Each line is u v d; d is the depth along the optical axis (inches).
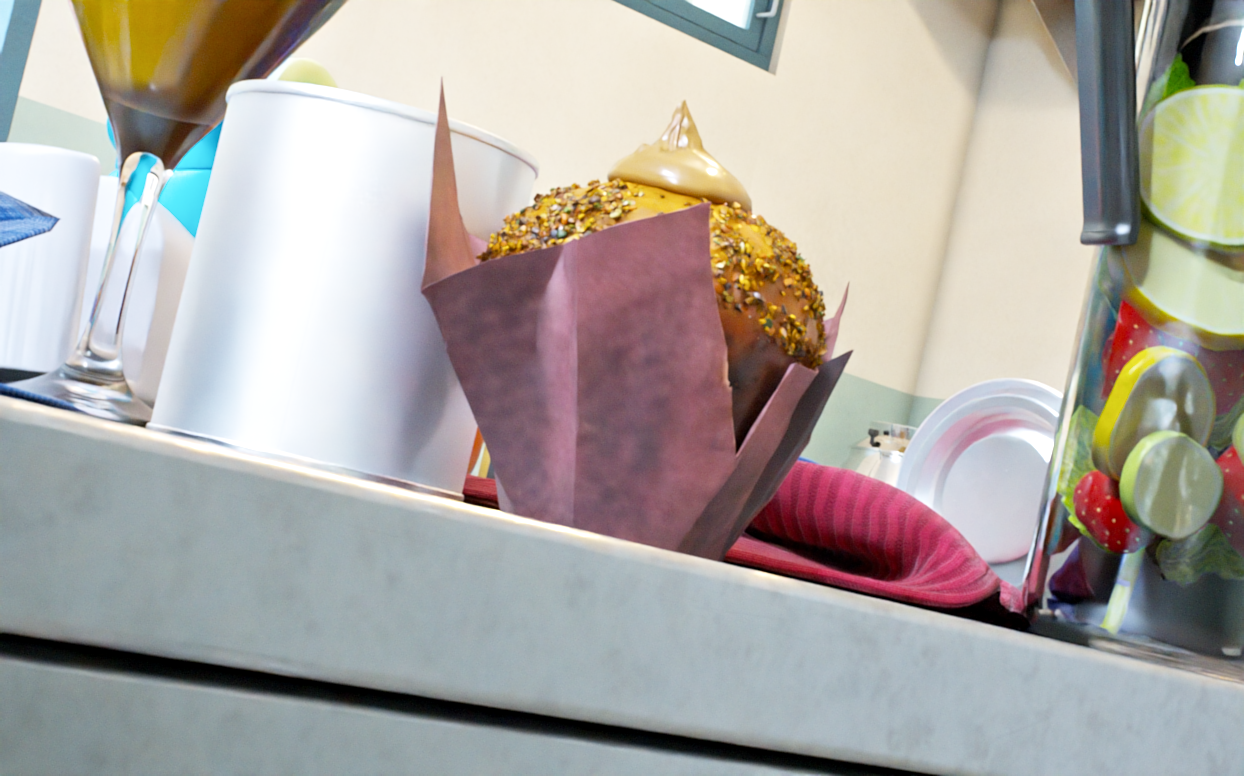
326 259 17.58
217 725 11.87
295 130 17.78
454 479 18.48
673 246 15.59
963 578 19.87
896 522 20.42
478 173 18.09
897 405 152.33
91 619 10.96
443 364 18.04
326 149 17.68
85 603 10.93
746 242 16.38
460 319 15.98
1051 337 145.21
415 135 17.75
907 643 15.19
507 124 127.17
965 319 151.33
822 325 17.38
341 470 17.51
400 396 17.76
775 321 16.32
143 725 11.56
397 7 121.28
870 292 149.41
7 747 11.05
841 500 20.80
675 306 15.78
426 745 12.84
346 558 11.96
